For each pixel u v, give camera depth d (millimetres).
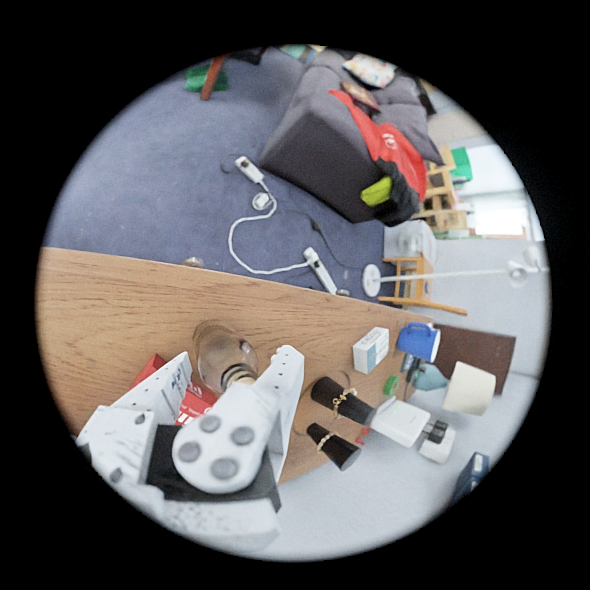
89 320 85
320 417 258
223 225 773
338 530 137
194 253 715
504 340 540
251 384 71
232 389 51
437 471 228
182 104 472
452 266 1519
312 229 1081
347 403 192
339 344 257
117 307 101
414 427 311
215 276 150
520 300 837
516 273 479
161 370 73
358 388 313
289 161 729
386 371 384
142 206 534
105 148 330
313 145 594
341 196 960
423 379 544
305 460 257
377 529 126
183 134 544
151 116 407
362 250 1406
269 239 923
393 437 309
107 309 95
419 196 773
